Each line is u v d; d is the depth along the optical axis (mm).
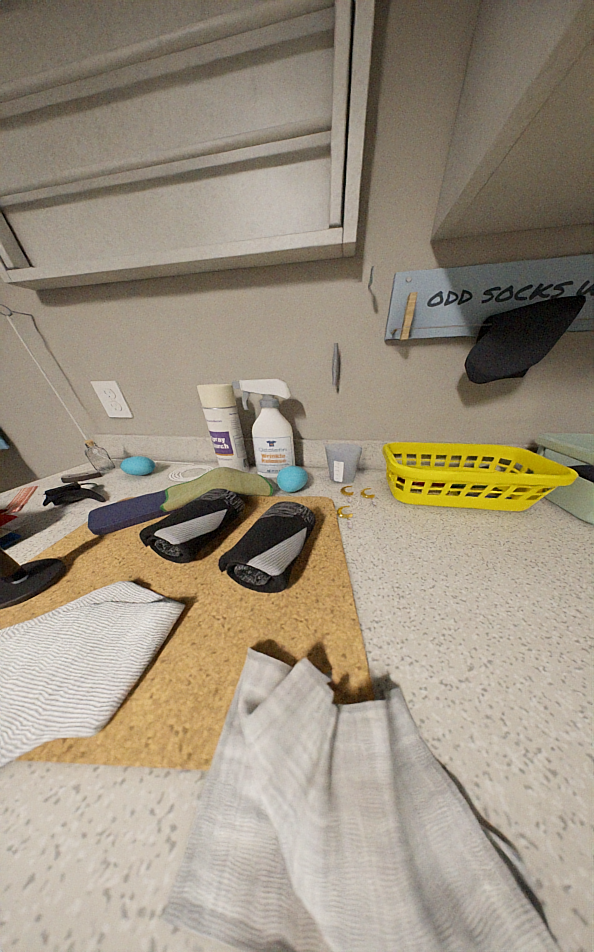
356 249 342
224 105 280
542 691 160
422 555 281
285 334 421
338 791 117
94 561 279
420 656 181
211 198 327
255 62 259
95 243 380
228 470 426
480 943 87
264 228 336
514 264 313
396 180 298
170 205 338
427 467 471
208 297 408
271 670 164
